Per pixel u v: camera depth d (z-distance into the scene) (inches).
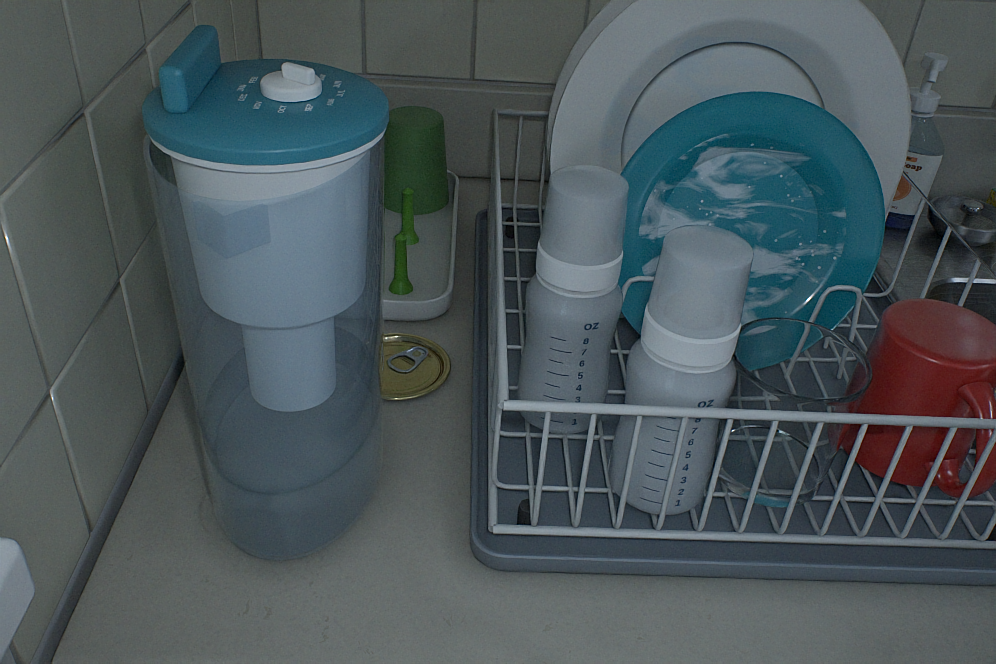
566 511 22.45
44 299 18.02
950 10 35.21
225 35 30.55
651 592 20.73
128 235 22.42
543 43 35.74
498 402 18.68
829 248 25.27
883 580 21.19
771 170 24.77
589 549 21.48
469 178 38.14
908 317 22.20
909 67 36.49
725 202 25.01
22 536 17.53
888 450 22.48
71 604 20.28
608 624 19.93
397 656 18.94
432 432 24.79
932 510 23.27
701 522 20.68
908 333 21.61
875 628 20.29
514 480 23.23
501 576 20.85
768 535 21.00
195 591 19.98
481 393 26.02
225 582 20.23
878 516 22.97
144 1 22.84
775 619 20.32
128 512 21.75
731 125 23.89
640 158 24.03
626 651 19.39
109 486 21.88
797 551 21.83
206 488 22.55
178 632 19.10
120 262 21.98
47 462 18.48
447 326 29.03
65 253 18.89
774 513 22.83
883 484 20.07
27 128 17.02
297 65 17.25
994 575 21.13
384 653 18.98
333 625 19.47
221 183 16.69
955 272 33.82
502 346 20.18
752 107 23.71
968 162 38.01
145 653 18.64
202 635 19.07
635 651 19.40
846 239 25.01
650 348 19.29
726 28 25.16
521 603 20.26
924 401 21.41
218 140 15.91
